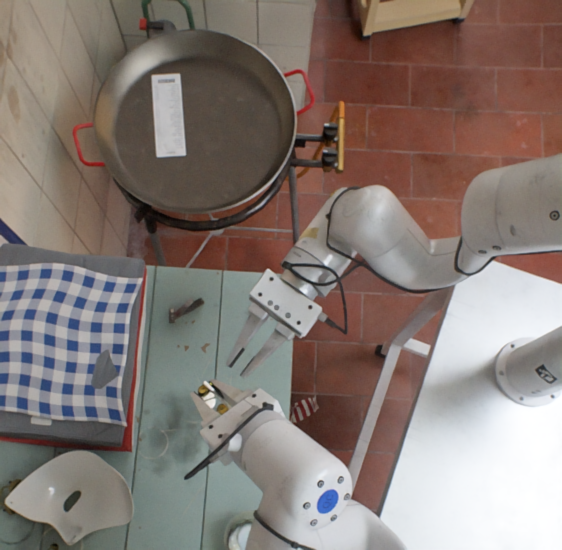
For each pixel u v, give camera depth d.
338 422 1.766
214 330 1.001
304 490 0.507
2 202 1.033
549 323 1.024
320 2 2.101
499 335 1.019
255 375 0.984
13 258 0.947
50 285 0.935
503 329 1.021
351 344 1.822
